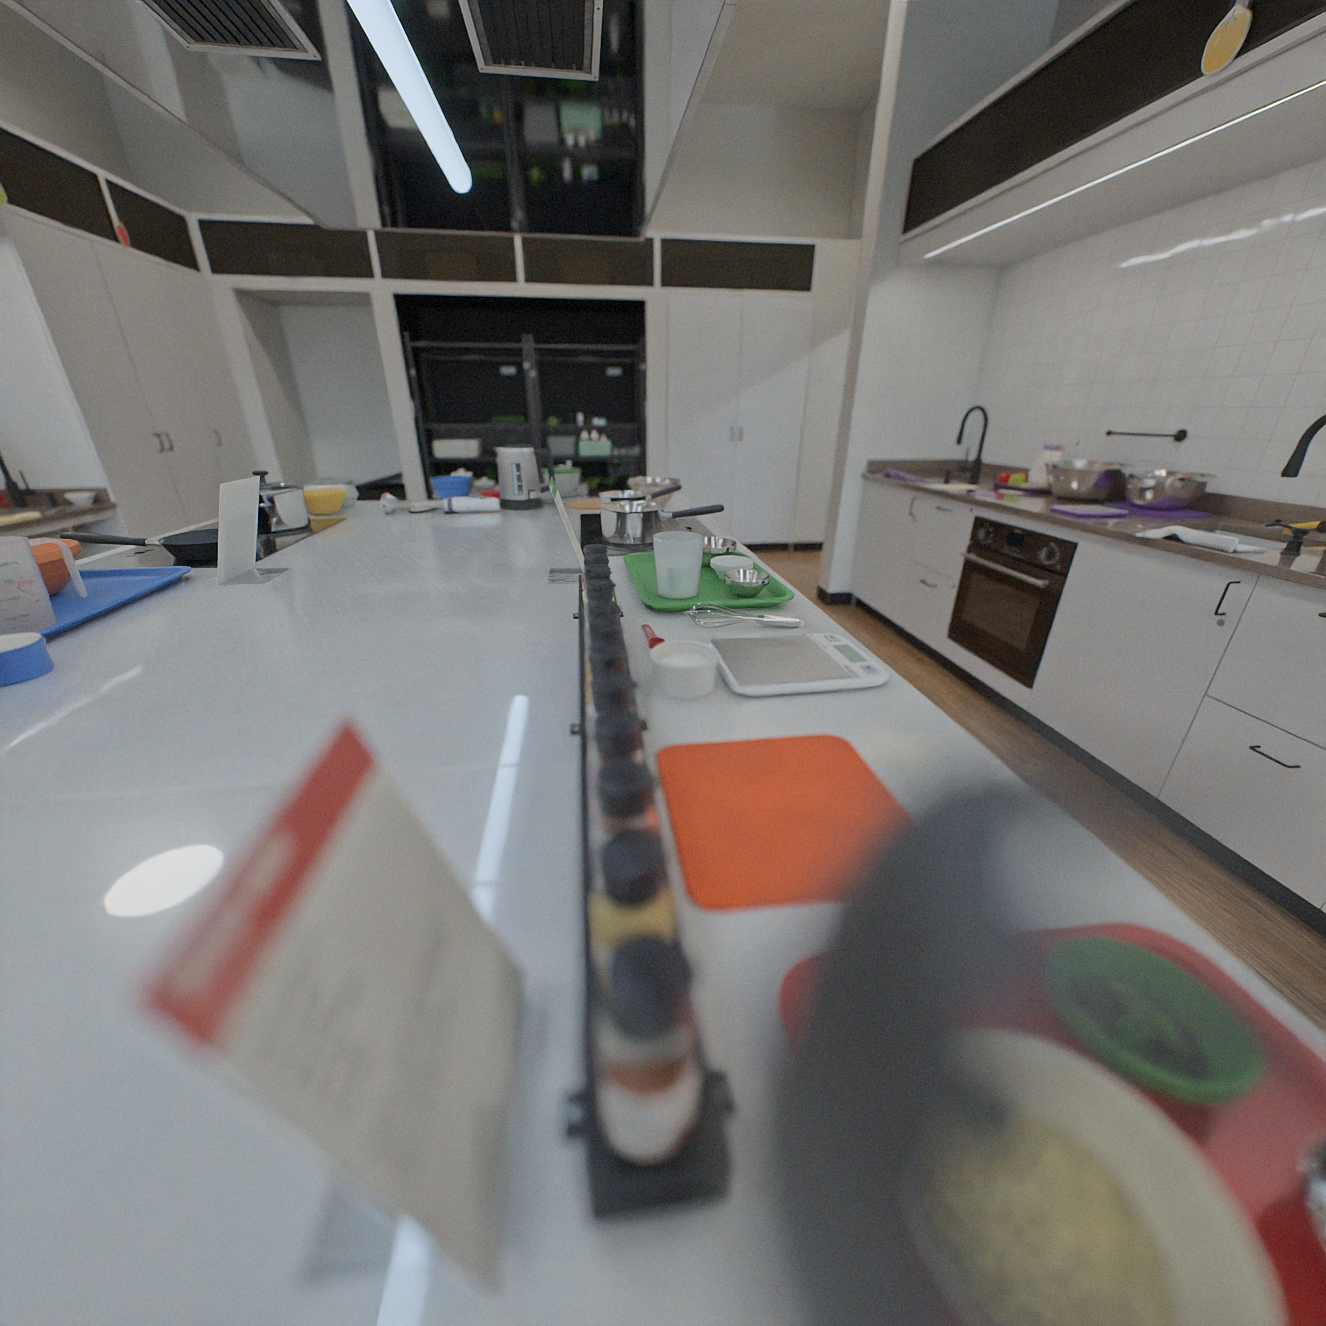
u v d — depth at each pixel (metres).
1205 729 1.710
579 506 2.051
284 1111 0.170
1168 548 1.765
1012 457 3.265
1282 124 1.638
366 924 0.234
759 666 0.763
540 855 0.465
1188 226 2.273
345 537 1.600
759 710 0.689
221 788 0.546
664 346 4.627
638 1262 0.244
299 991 0.190
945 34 2.803
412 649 0.861
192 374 3.858
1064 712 2.219
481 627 0.947
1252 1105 0.295
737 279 4.508
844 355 4.838
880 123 3.018
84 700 0.709
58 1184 0.268
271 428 4.537
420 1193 0.212
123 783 0.553
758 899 0.421
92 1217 0.257
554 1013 0.344
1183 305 2.307
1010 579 2.452
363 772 0.268
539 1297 0.234
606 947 0.306
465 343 5.019
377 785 0.276
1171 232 2.338
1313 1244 0.224
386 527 1.734
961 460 3.674
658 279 4.428
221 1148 0.281
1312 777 1.460
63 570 1.063
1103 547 2.014
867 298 3.247
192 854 0.465
